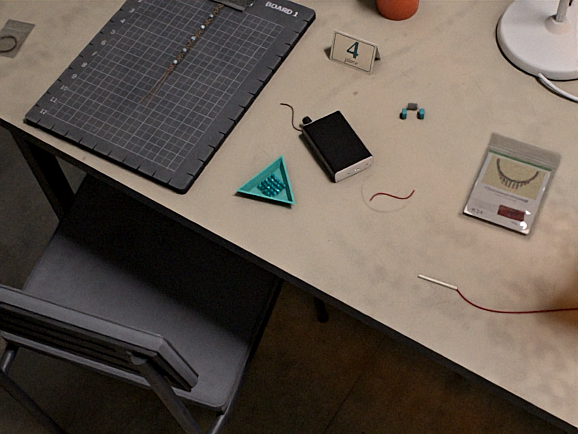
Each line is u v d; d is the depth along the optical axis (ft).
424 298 3.563
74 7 4.497
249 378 6.032
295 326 6.209
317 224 3.764
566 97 4.039
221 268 4.708
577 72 4.046
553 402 3.316
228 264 4.718
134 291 4.665
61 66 4.297
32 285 4.716
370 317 3.542
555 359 3.402
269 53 4.209
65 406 5.997
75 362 4.518
